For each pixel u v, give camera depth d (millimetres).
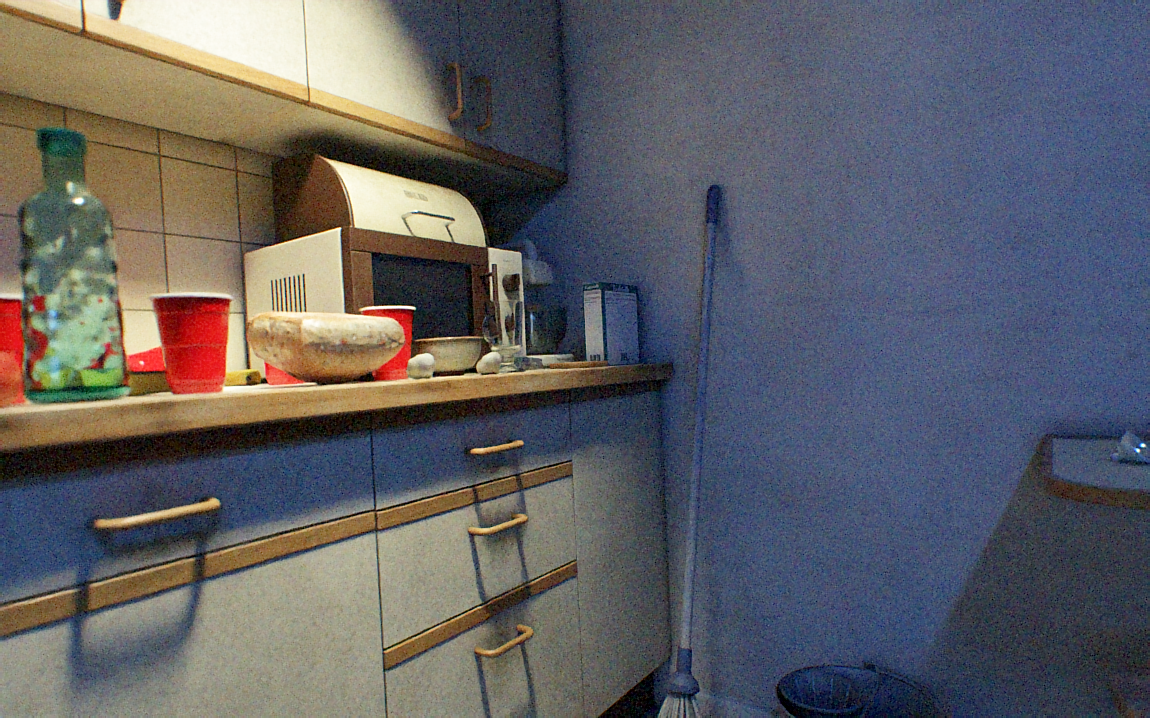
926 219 1310
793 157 1459
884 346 1367
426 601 1046
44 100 1130
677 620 1691
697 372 1487
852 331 1403
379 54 1321
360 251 1167
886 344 1364
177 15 1014
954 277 1286
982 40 1240
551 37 1784
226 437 798
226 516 798
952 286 1288
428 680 1045
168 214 1290
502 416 1201
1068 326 1183
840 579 1443
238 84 1109
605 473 1470
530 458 1262
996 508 1262
